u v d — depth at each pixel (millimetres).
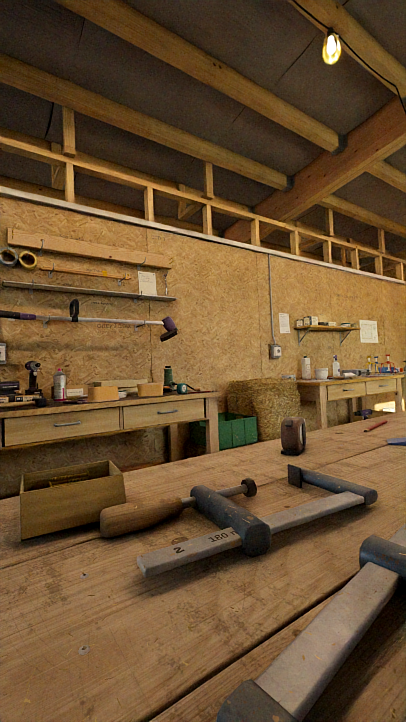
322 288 3830
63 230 2254
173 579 281
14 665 204
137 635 223
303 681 167
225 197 3675
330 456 632
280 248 5061
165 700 179
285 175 3393
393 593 234
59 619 240
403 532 306
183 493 475
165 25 1931
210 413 2112
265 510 407
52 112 2425
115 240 2458
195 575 285
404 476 506
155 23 1913
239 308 3105
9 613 249
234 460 632
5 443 1481
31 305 2121
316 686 164
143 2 1804
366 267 5953
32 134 2602
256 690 159
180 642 216
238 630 223
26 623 238
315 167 3190
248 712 148
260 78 2308
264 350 3259
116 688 186
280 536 344
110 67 2127
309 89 2419
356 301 4210
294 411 2762
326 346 3817
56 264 2218
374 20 2006
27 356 2093
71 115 2290
